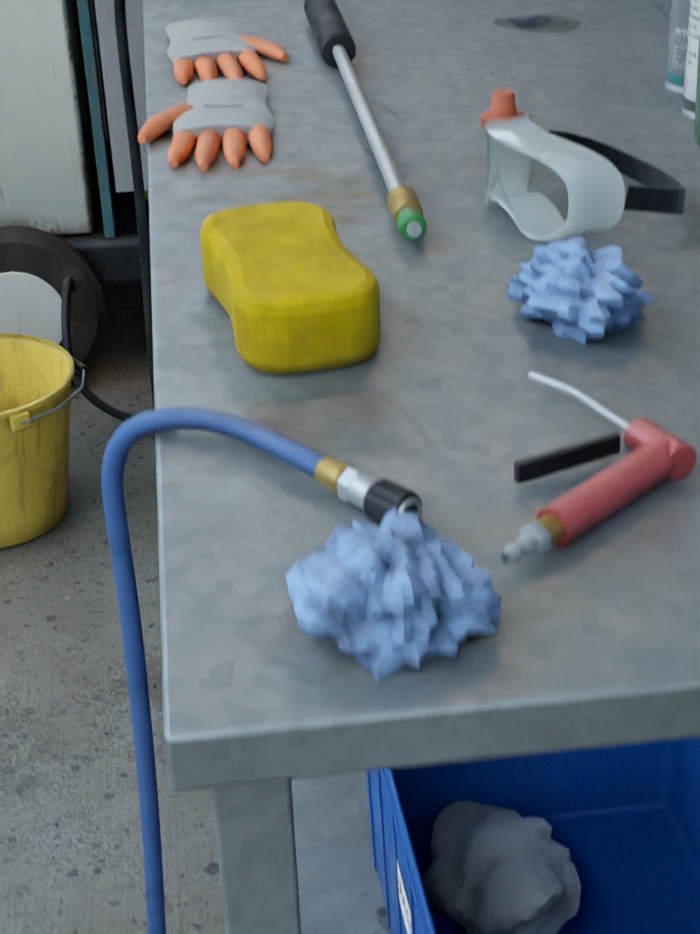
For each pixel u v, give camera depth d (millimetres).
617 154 1397
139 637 1119
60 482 2552
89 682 2220
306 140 1528
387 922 1396
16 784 2039
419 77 1698
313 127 1562
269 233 1169
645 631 818
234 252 1141
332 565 804
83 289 2906
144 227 2412
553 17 1891
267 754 769
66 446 2545
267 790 806
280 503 941
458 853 1405
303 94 1659
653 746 1486
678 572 864
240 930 849
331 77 1709
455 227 1318
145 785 1188
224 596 859
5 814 1991
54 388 2616
